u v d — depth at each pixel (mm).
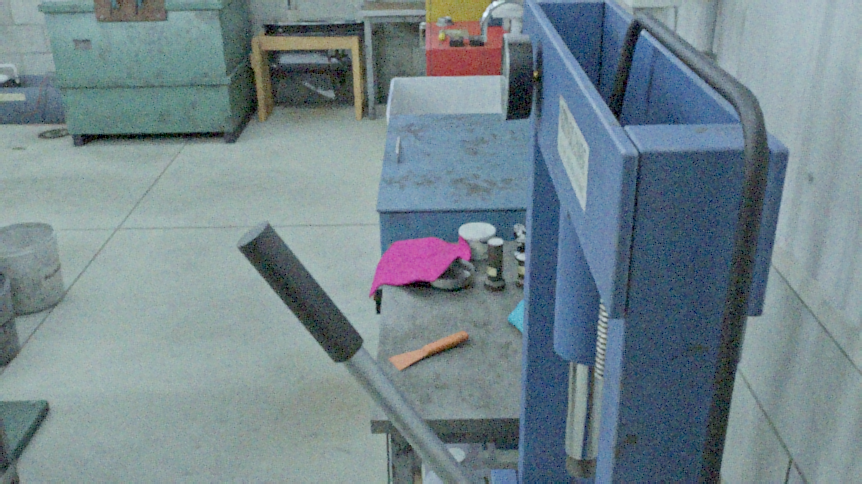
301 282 517
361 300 3556
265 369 3101
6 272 3399
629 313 574
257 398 2938
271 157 5214
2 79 6211
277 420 2823
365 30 5608
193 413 2867
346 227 4238
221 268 3852
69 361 3174
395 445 1498
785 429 1096
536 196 1121
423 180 2280
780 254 1100
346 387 2987
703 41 1336
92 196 4683
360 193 4648
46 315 3490
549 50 836
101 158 5257
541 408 1264
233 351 3215
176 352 3217
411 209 2106
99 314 3491
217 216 4396
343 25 5765
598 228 600
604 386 650
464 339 1636
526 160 2407
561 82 762
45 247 3446
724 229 548
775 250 1116
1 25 6079
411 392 1506
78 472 2606
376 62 6103
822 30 973
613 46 976
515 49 886
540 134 918
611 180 554
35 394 2985
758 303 565
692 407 606
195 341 3286
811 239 1025
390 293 1839
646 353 587
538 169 1105
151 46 5178
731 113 594
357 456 2650
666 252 555
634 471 631
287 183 4807
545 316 1197
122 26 5127
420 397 1492
